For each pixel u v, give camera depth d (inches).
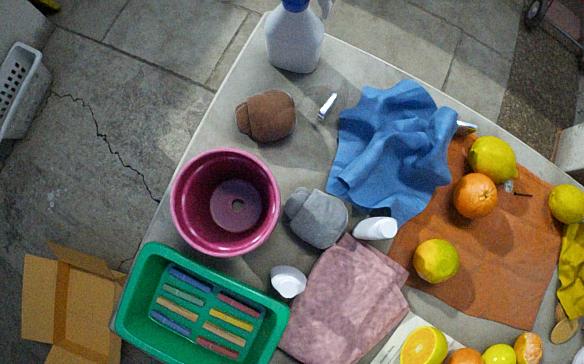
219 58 57.17
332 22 57.99
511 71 57.46
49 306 47.75
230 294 22.41
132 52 57.36
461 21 58.42
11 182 54.80
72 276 52.86
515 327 22.26
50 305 47.87
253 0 58.42
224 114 23.85
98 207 54.47
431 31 58.05
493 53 57.81
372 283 21.44
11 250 53.43
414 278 22.72
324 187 23.36
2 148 55.50
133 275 19.98
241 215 22.71
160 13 58.19
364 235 19.62
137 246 53.87
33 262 46.60
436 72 57.19
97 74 56.94
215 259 22.84
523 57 57.86
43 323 46.87
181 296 21.88
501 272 22.73
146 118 56.06
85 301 52.59
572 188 20.89
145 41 57.58
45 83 56.59
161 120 56.02
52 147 55.52
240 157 19.67
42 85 54.13
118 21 58.10
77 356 47.41
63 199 54.55
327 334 21.07
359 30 57.86
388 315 21.71
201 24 57.89
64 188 54.76
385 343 22.26
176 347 20.67
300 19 17.90
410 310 22.51
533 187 23.40
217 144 23.63
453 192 22.24
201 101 56.36
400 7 58.50
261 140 22.61
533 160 23.65
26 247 53.55
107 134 55.77
